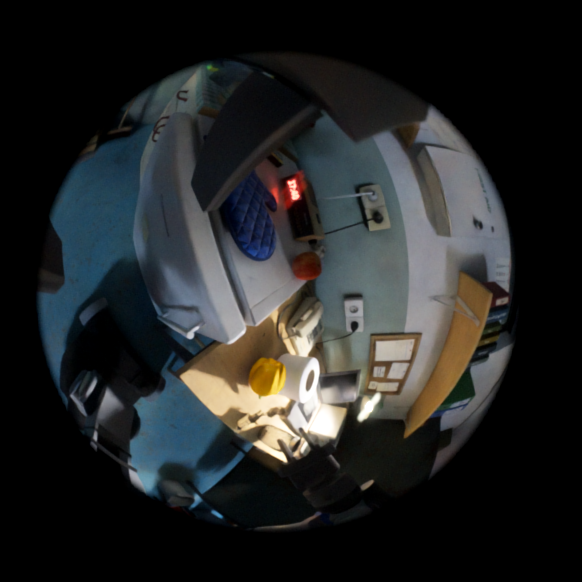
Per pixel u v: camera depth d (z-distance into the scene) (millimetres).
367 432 735
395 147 254
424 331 461
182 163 140
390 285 509
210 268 196
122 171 363
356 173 404
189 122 119
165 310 438
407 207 354
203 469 559
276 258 325
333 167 437
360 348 696
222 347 293
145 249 355
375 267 521
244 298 246
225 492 335
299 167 504
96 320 289
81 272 281
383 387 674
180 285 235
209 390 248
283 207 368
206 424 803
